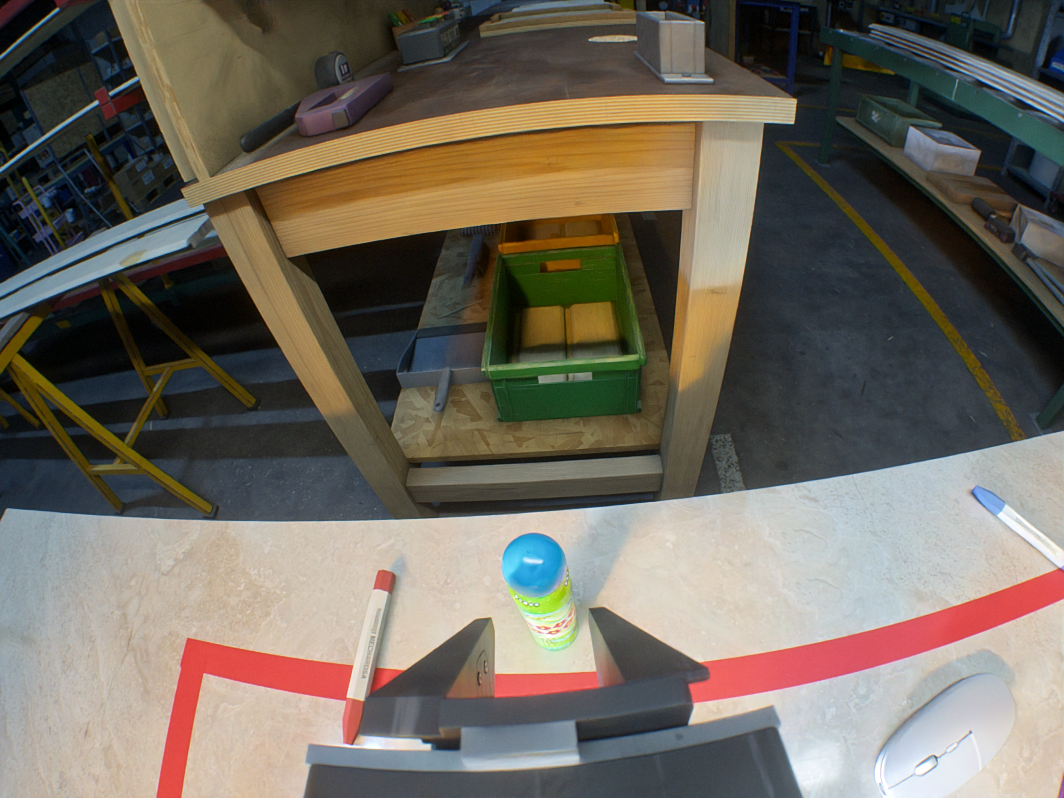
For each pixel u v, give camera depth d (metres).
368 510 1.190
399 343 1.620
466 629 0.165
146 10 0.292
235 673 0.274
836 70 1.883
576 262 1.223
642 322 1.176
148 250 0.687
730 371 1.354
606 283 1.192
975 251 1.663
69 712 0.240
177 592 0.320
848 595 0.265
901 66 1.372
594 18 0.857
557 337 1.124
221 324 1.908
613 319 1.145
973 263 1.602
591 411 0.983
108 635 0.291
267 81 0.527
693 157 0.475
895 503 0.300
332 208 0.525
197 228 0.694
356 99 0.457
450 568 0.321
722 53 3.136
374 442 0.833
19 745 0.212
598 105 0.406
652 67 0.466
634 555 0.311
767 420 1.222
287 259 0.578
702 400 0.736
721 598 0.282
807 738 0.213
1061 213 1.921
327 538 0.346
